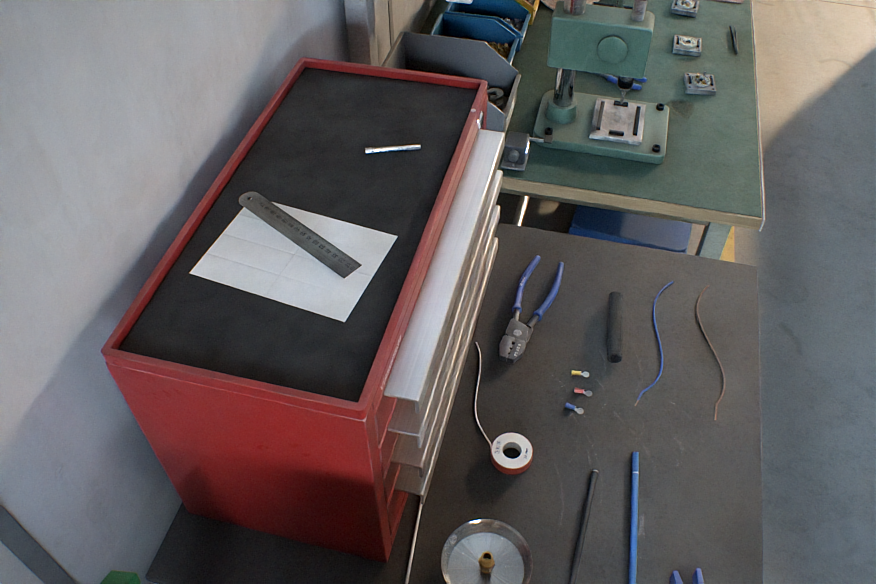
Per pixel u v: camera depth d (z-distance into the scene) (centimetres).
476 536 92.0
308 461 75.9
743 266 122.3
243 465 80.6
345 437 70.4
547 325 114.7
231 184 88.0
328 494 80.4
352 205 85.2
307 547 92.2
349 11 126.8
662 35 173.5
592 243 126.1
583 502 95.6
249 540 92.8
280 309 75.3
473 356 111.1
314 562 90.9
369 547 88.3
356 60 133.6
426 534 93.1
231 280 77.9
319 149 92.0
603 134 144.3
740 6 182.6
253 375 70.0
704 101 156.1
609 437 101.8
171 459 84.4
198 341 72.7
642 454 100.0
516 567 89.4
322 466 75.9
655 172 141.1
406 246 80.9
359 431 68.9
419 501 96.1
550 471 98.6
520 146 139.6
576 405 105.2
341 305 75.5
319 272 78.5
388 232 82.3
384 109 97.3
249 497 86.5
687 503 95.3
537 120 148.8
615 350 108.7
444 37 149.9
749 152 144.8
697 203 135.3
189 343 72.6
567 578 89.2
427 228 81.2
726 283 119.9
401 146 91.3
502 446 99.5
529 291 119.3
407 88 100.4
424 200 85.6
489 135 98.6
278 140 93.3
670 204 135.6
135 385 73.6
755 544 91.5
